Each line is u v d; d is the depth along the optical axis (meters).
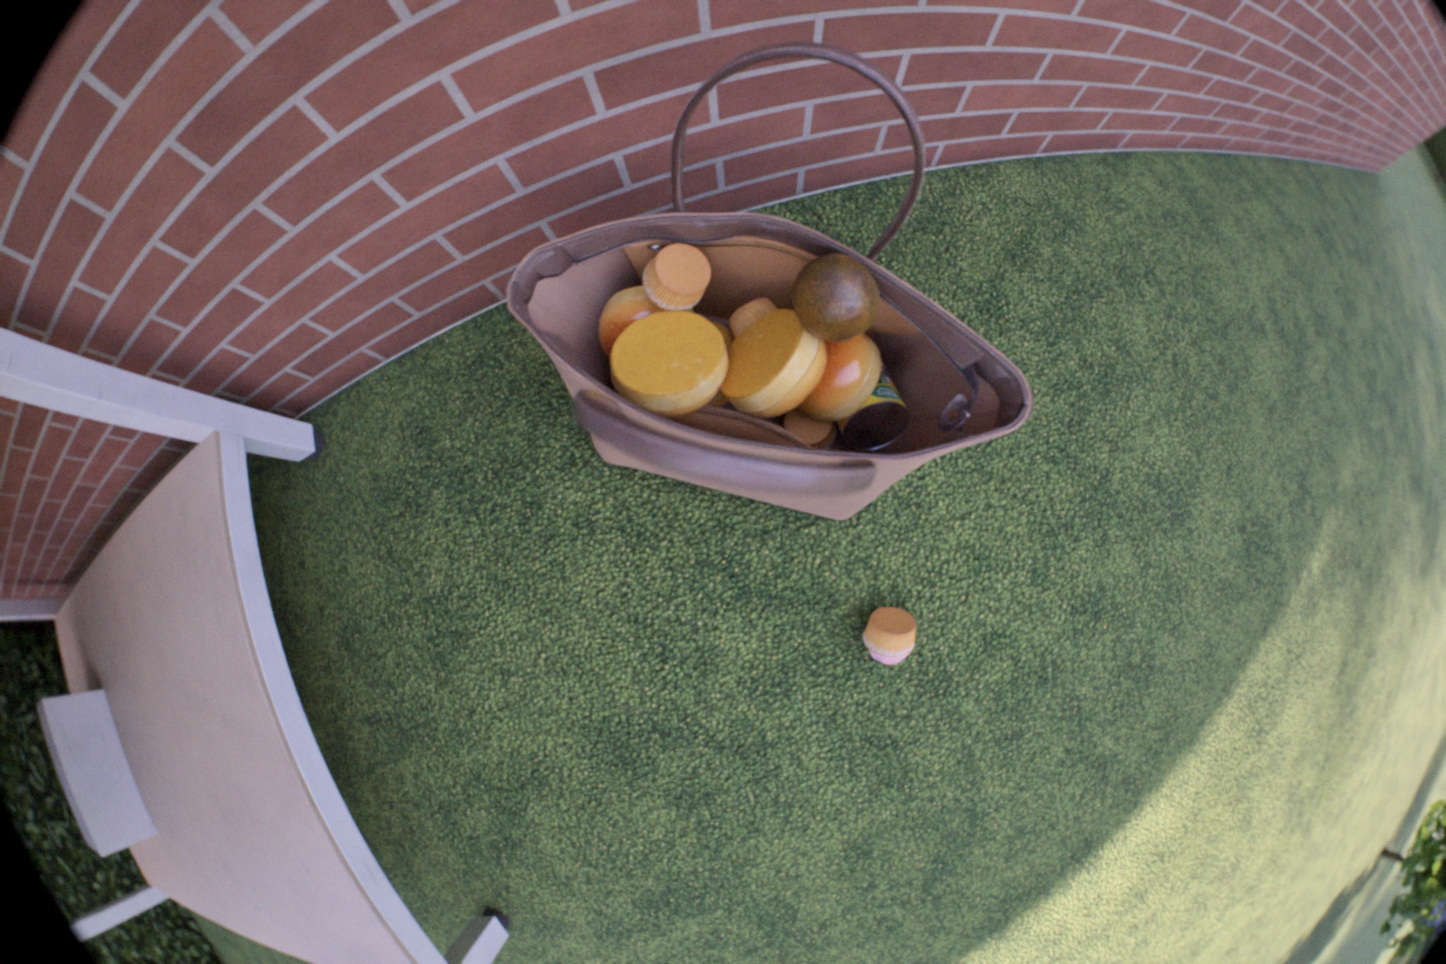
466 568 0.630
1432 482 0.640
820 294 0.390
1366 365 0.673
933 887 0.580
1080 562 0.631
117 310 0.218
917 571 0.631
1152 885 0.563
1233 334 0.670
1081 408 0.653
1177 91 0.506
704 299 0.615
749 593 0.628
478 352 0.661
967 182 0.689
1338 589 0.616
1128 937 0.547
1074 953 0.550
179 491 0.400
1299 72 0.365
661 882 0.583
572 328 0.526
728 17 0.337
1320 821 0.546
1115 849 0.578
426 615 0.623
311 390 0.610
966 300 0.668
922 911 0.575
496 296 0.647
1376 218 0.744
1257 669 0.606
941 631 0.623
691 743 0.608
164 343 0.314
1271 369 0.664
